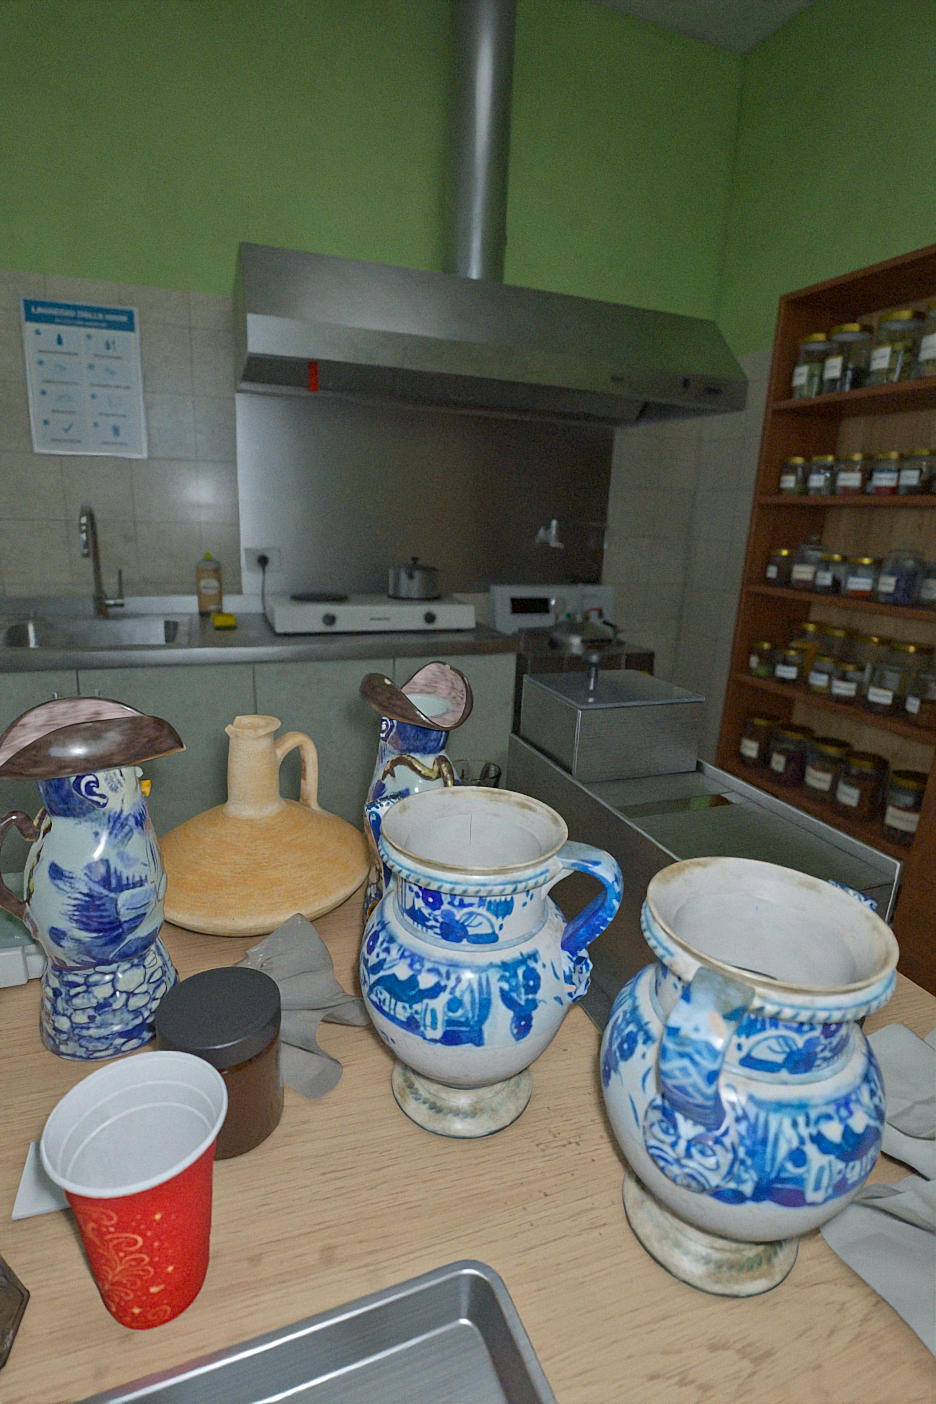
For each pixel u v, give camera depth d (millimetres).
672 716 640
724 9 2254
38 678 1665
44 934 457
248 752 629
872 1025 544
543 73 2265
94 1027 473
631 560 2888
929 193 1890
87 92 1868
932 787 1544
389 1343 316
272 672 1862
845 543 2220
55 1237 359
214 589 2251
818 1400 301
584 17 2260
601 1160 421
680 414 2410
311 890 607
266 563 2343
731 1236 321
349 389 2250
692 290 2662
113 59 1867
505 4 1940
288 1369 298
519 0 2179
